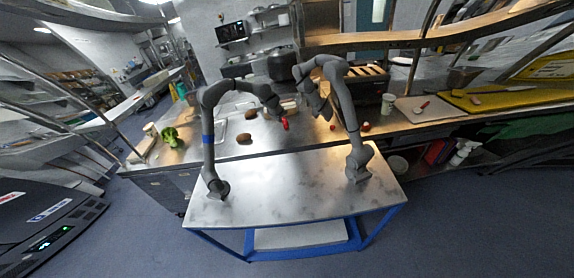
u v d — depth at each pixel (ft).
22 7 2.394
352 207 1.879
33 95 9.284
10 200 4.485
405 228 3.852
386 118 3.104
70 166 6.496
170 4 11.064
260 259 3.681
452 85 3.576
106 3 8.643
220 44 8.505
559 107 2.551
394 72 4.823
